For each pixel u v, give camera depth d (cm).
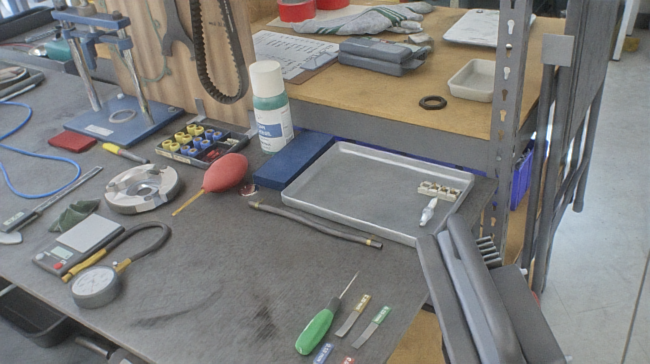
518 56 86.9
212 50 110.8
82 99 136.8
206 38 109.9
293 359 68.2
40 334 150.5
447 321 39.9
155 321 75.3
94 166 110.0
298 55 133.4
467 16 141.4
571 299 181.1
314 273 80.1
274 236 87.7
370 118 109.8
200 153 107.4
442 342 57.4
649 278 185.4
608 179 231.5
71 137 119.0
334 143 108.1
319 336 69.0
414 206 90.3
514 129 95.1
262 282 79.6
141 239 90.0
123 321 75.8
